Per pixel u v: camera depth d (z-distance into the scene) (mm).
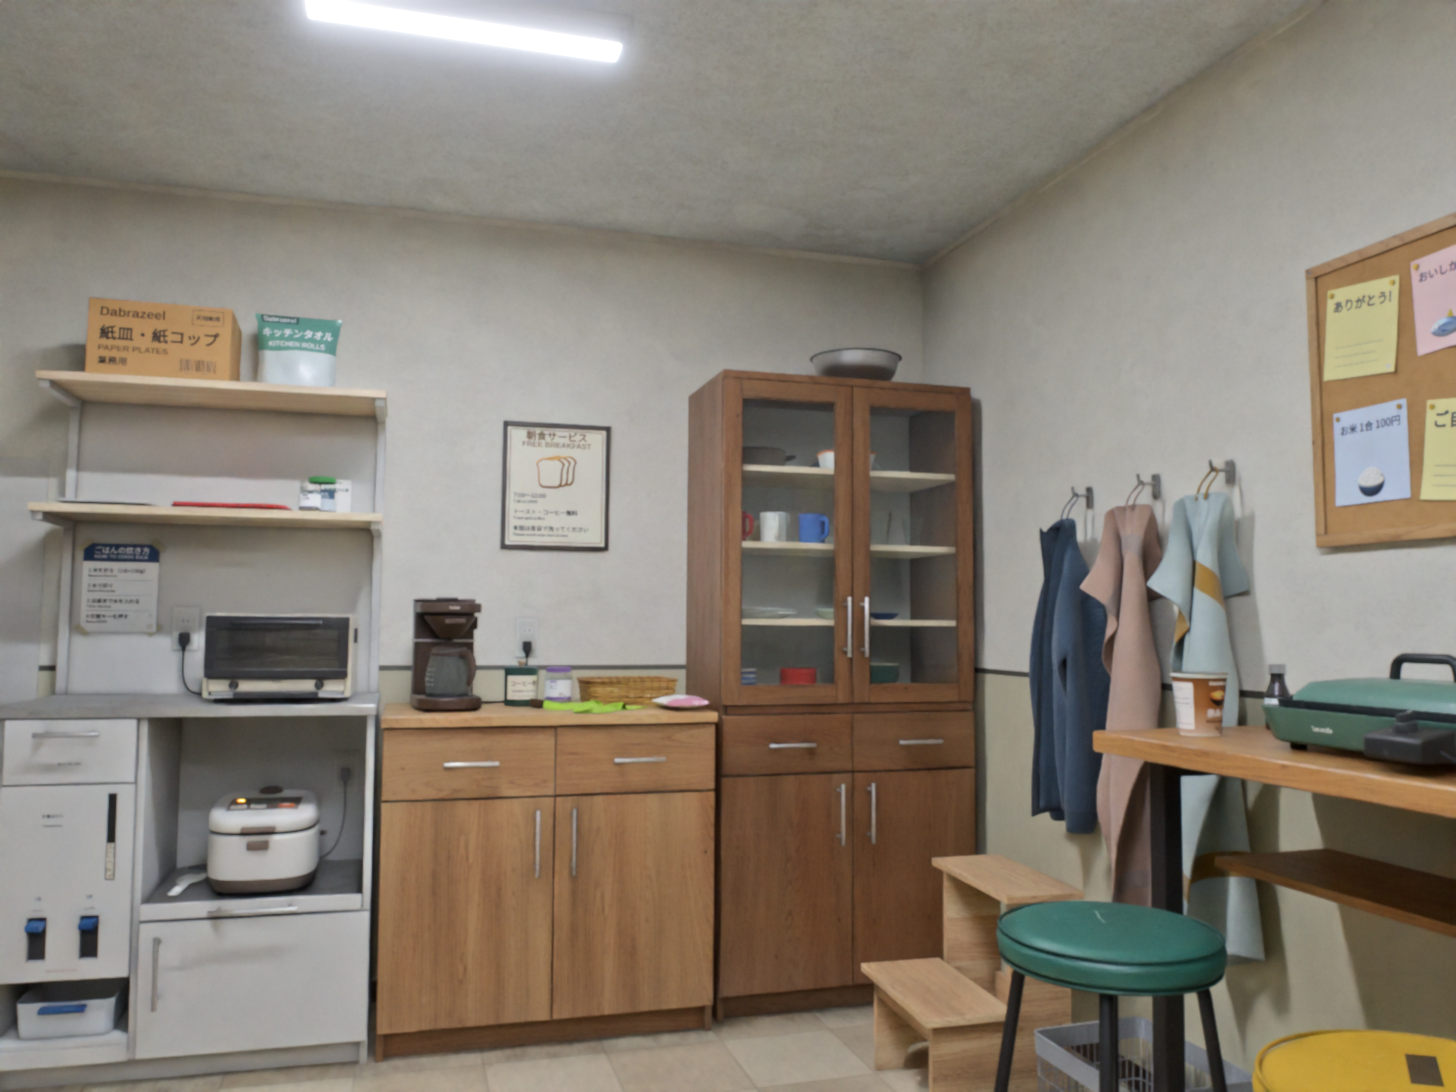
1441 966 1789
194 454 3030
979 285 3362
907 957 3100
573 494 3347
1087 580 2507
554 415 3352
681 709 3005
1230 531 2250
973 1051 2351
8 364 2937
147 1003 2507
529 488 3311
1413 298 1861
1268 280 2213
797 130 2722
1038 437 3022
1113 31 2242
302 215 3183
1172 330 2495
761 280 3576
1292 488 2139
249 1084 2518
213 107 2603
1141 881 2463
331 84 2492
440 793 2727
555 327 3372
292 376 2999
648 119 2668
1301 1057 1118
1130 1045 2557
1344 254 2029
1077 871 2786
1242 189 2289
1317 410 2054
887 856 3105
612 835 2840
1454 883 1726
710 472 3179
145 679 2954
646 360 3446
